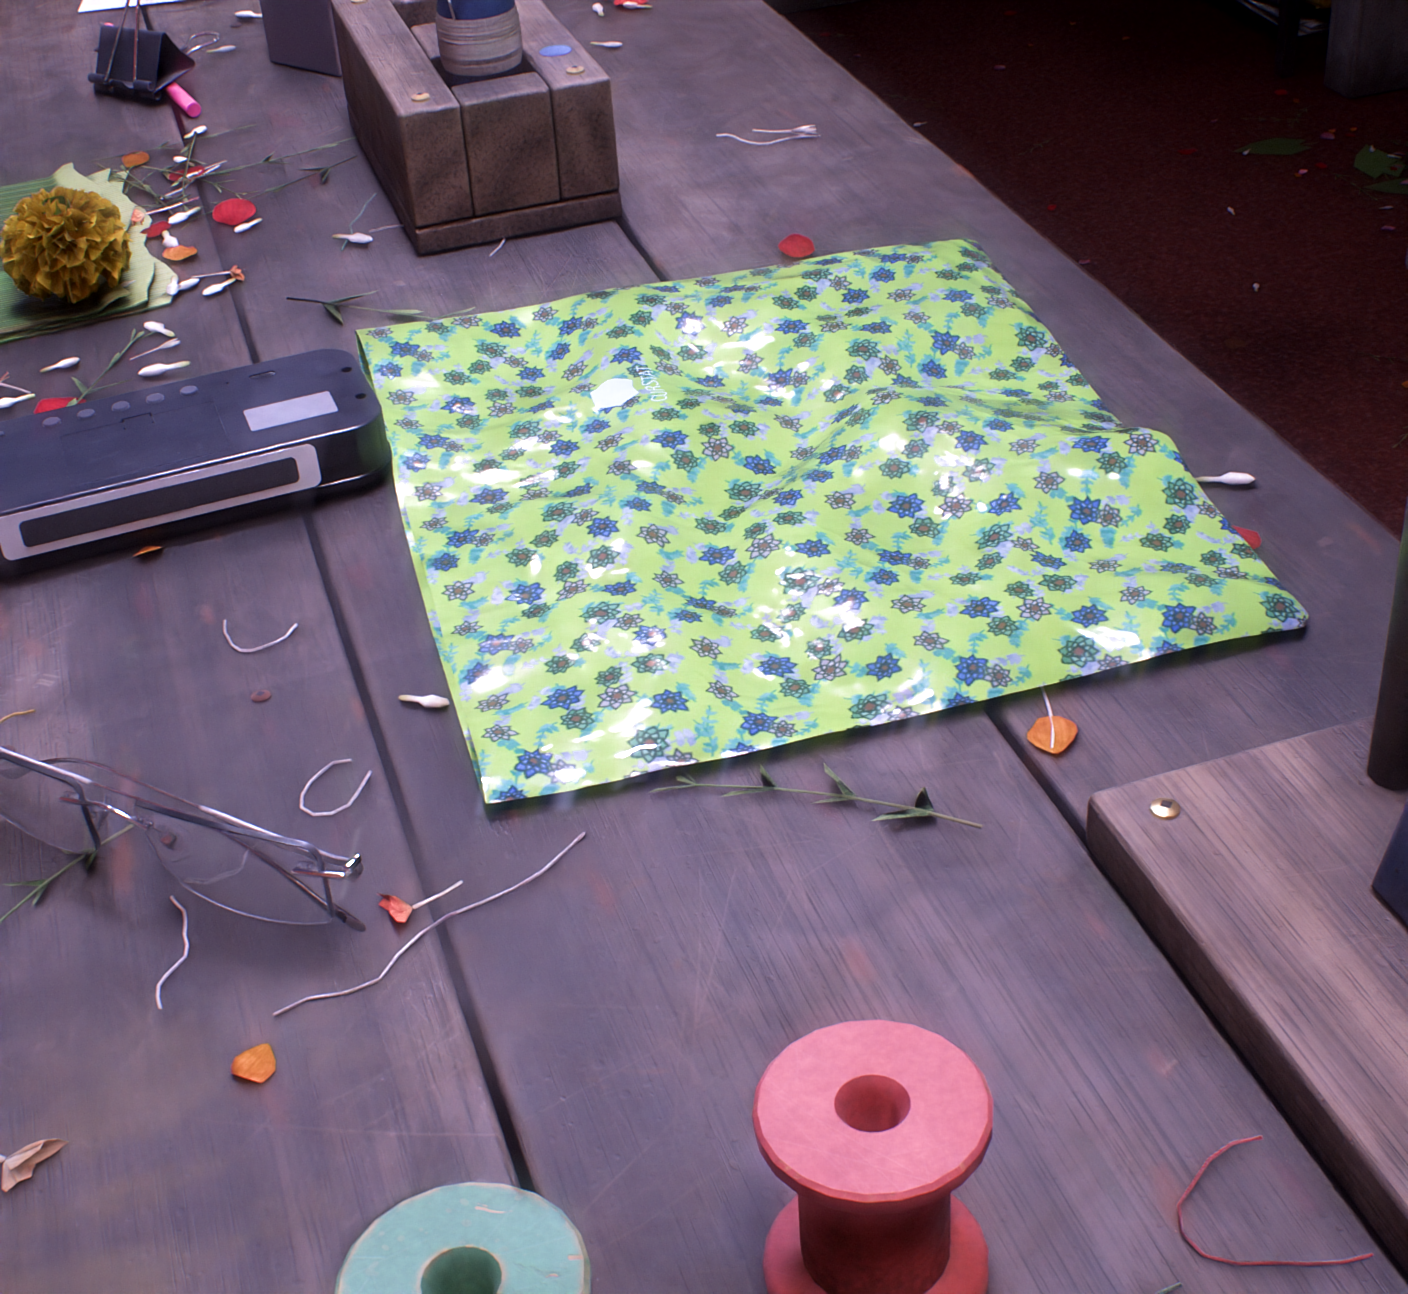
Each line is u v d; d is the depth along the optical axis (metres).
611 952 0.513
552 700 0.586
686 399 0.724
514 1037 0.491
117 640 0.641
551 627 0.617
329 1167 0.460
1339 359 2.263
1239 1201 0.437
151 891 0.542
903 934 0.512
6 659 0.636
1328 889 0.488
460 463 0.709
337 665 0.622
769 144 0.944
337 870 0.544
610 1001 0.499
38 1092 0.484
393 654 0.626
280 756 0.587
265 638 0.637
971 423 0.686
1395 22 2.843
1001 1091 0.467
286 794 0.572
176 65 1.053
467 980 0.509
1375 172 2.668
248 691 0.614
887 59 3.133
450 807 0.564
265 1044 0.489
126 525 0.674
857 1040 0.414
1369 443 2.111
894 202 0.881
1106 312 0.784
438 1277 0.375
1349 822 0.507
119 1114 0.477
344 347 0.800
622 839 0.548
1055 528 0.644
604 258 0.853
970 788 0.557
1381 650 0.596
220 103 1.038
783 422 0.718
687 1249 0.436
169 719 0.605
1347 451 2.100
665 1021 0.492
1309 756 0.529
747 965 0.506
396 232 0.888
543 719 0.578
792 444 0.709
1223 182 2.678
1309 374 2.239
